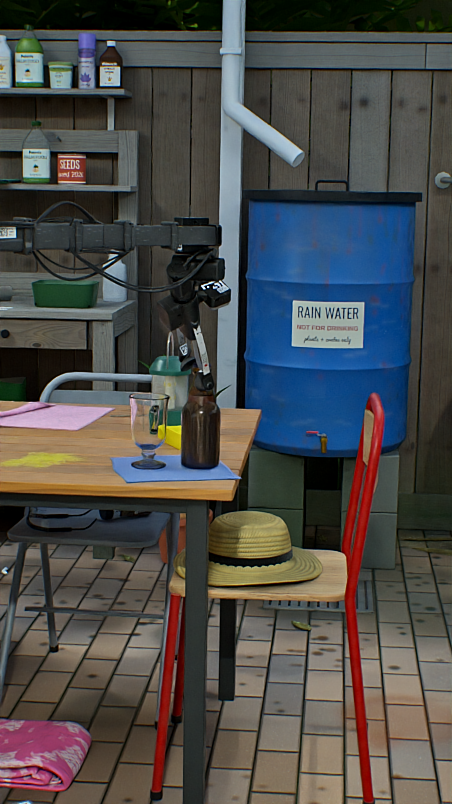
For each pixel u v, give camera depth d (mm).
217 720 3069
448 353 4704
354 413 4153
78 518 3164
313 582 2684
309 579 2691
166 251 4734
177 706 3039
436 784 2758
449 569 4322
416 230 4640
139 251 4744
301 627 3725
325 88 4584
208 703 3169
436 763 2859
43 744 2770
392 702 3195
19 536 3001
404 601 3978
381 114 4582
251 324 4289
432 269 4658
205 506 2340
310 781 2762
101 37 4593
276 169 4647
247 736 2983
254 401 4297
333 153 4620
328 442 4161
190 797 2441
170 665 2630
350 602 2577
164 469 2444
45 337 4258
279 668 3407
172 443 2660
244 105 4620
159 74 4627
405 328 4246
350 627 2585
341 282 4065
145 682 3296
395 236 4122
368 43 4525
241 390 4799
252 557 2682
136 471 2421
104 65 4546
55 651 3494
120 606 3885
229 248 4582
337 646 3578
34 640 3584
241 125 4419
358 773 2804
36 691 3225
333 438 4158
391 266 4128
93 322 4233
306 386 4143
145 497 2314
